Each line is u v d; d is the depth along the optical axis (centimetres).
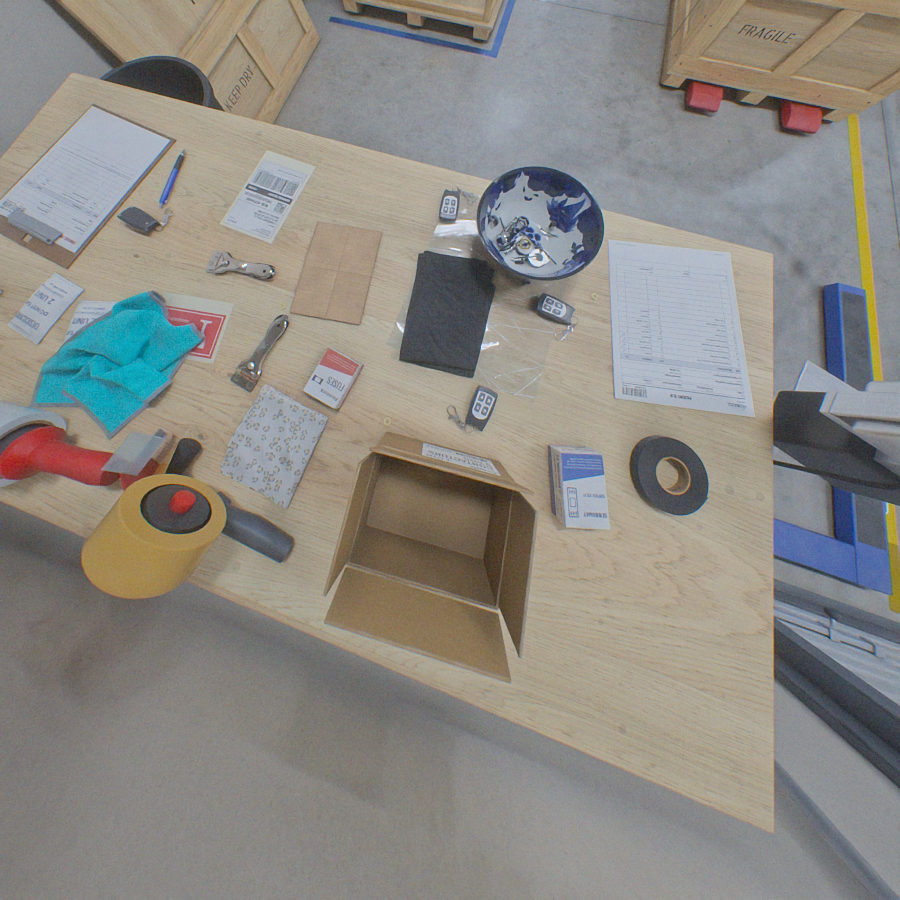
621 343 49.4
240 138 62.0
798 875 34.7
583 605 40.1
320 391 45.3
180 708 31.7
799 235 151.7
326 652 42.3
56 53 104.0
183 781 27.0
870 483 35.8
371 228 55.9
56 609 36.9
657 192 159.5
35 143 62.3
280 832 26.0
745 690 37.5
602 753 36.1
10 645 32.3
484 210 48.1
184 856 23.4
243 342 50.3
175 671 34.7
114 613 38.5
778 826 39.1
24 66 98.2
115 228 56.6
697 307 51.0
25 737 26.6
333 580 29.6
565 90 179.5
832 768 50.4
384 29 195.4
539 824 31.9
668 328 50.1
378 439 46.0
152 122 63.4
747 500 43.1
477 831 29.9
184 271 54.0
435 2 180.9
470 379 48.2
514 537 32.8
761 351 48.9
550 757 38.4
